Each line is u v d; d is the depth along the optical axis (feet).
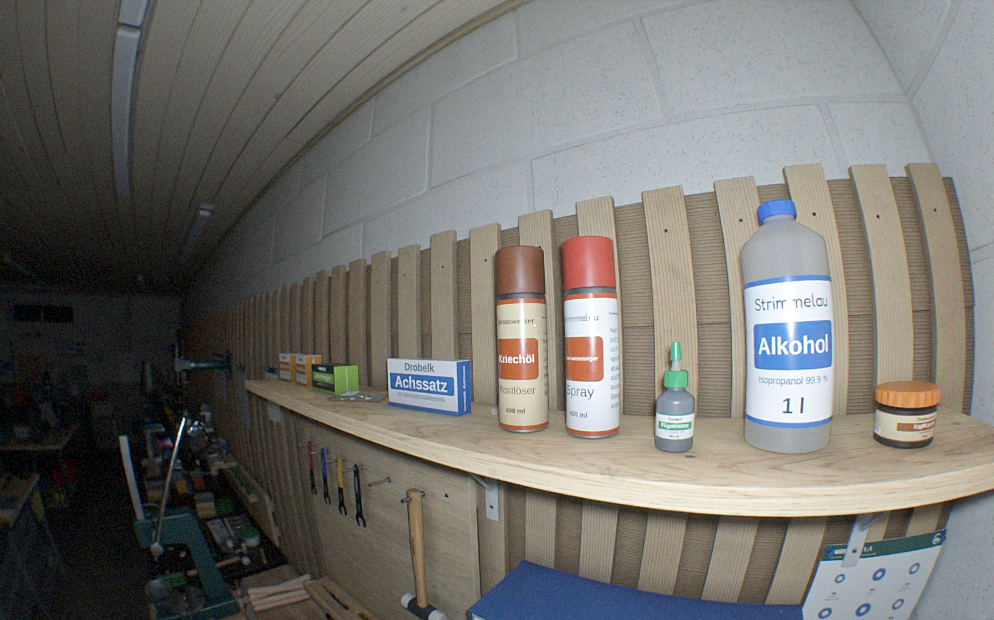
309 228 3.517
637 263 1.393
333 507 2.549
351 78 2.716
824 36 0.834
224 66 2.067
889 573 0.528
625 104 1.534
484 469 0.965
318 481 2.696
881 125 0.753
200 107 2.491
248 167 4.020
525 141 1.892
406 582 1.989
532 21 1.870
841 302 0.857
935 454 0.332
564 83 1.740
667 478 0.691
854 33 0.711
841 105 0.871
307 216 3.580
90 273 7.446
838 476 0.470
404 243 2.483
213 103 2.508
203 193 4.452
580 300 1.091
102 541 4.563
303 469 3.162
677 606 1.046
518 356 1.190
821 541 0.819
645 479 0.705
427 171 2.384
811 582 0.795
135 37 1.115
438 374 1.517
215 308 6.988
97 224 4.220
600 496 0.758
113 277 8.656
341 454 2.421
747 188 1.071
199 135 2.954
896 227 0.690
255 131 3.242
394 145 2.642
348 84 2.797
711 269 1.209
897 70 0.590
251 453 4.448
